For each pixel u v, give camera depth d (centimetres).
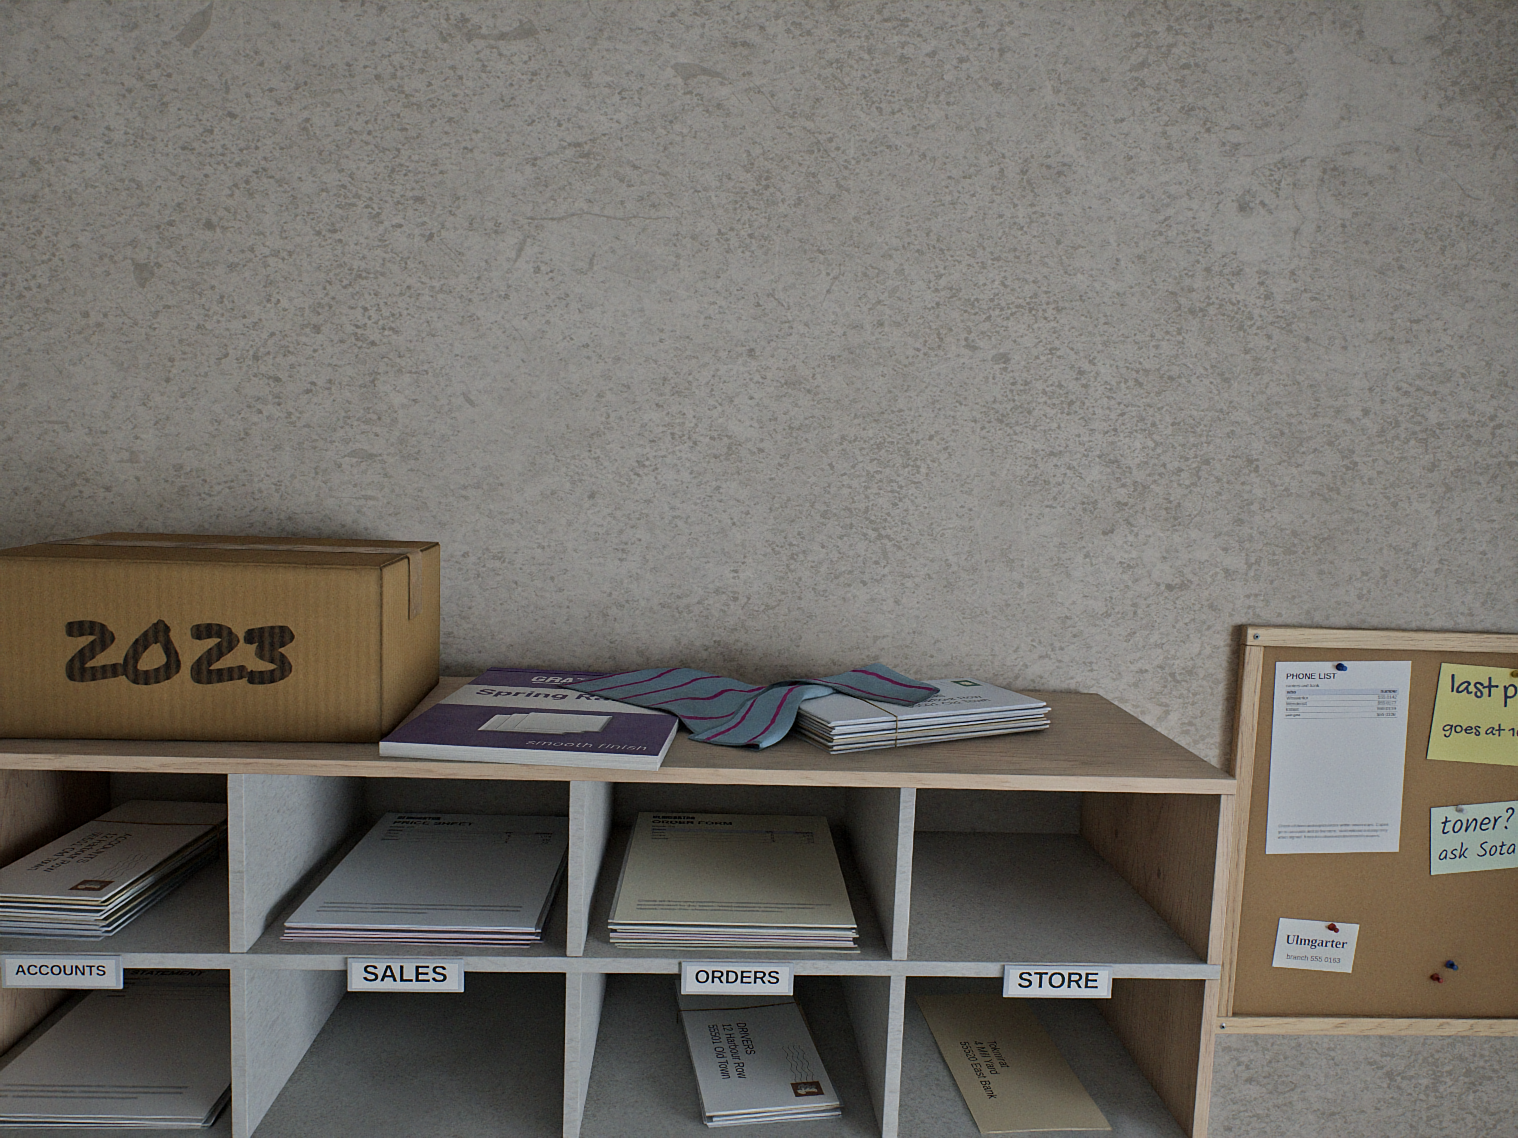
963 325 110.7
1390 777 117.3
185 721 83.3
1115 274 111.0
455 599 110.8
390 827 104.4
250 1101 83.4
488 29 105.1
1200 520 114.2
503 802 111.2
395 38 104.8
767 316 109.5
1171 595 114.9
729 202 108.1
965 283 110.2
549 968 82.8
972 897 97.1
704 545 111.6
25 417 106.6
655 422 110.0
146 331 106.4
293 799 90.4
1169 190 110.4
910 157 108.6
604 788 99.0
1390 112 110.7
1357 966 119.6
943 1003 107.8
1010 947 87.5
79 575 81.5
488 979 109.5
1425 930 119.6
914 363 110.8
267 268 106.4
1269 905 118.3
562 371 109.0
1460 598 116.7
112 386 106.7
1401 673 116.2
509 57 105.5
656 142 107.1
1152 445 113.1
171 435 107.5
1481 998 120.8
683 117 107.0
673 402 109.9
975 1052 99.0
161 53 103.8
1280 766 116.5
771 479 111.3
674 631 112.4
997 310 110.7
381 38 104.7
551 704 94.9
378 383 108.1
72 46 103.3
